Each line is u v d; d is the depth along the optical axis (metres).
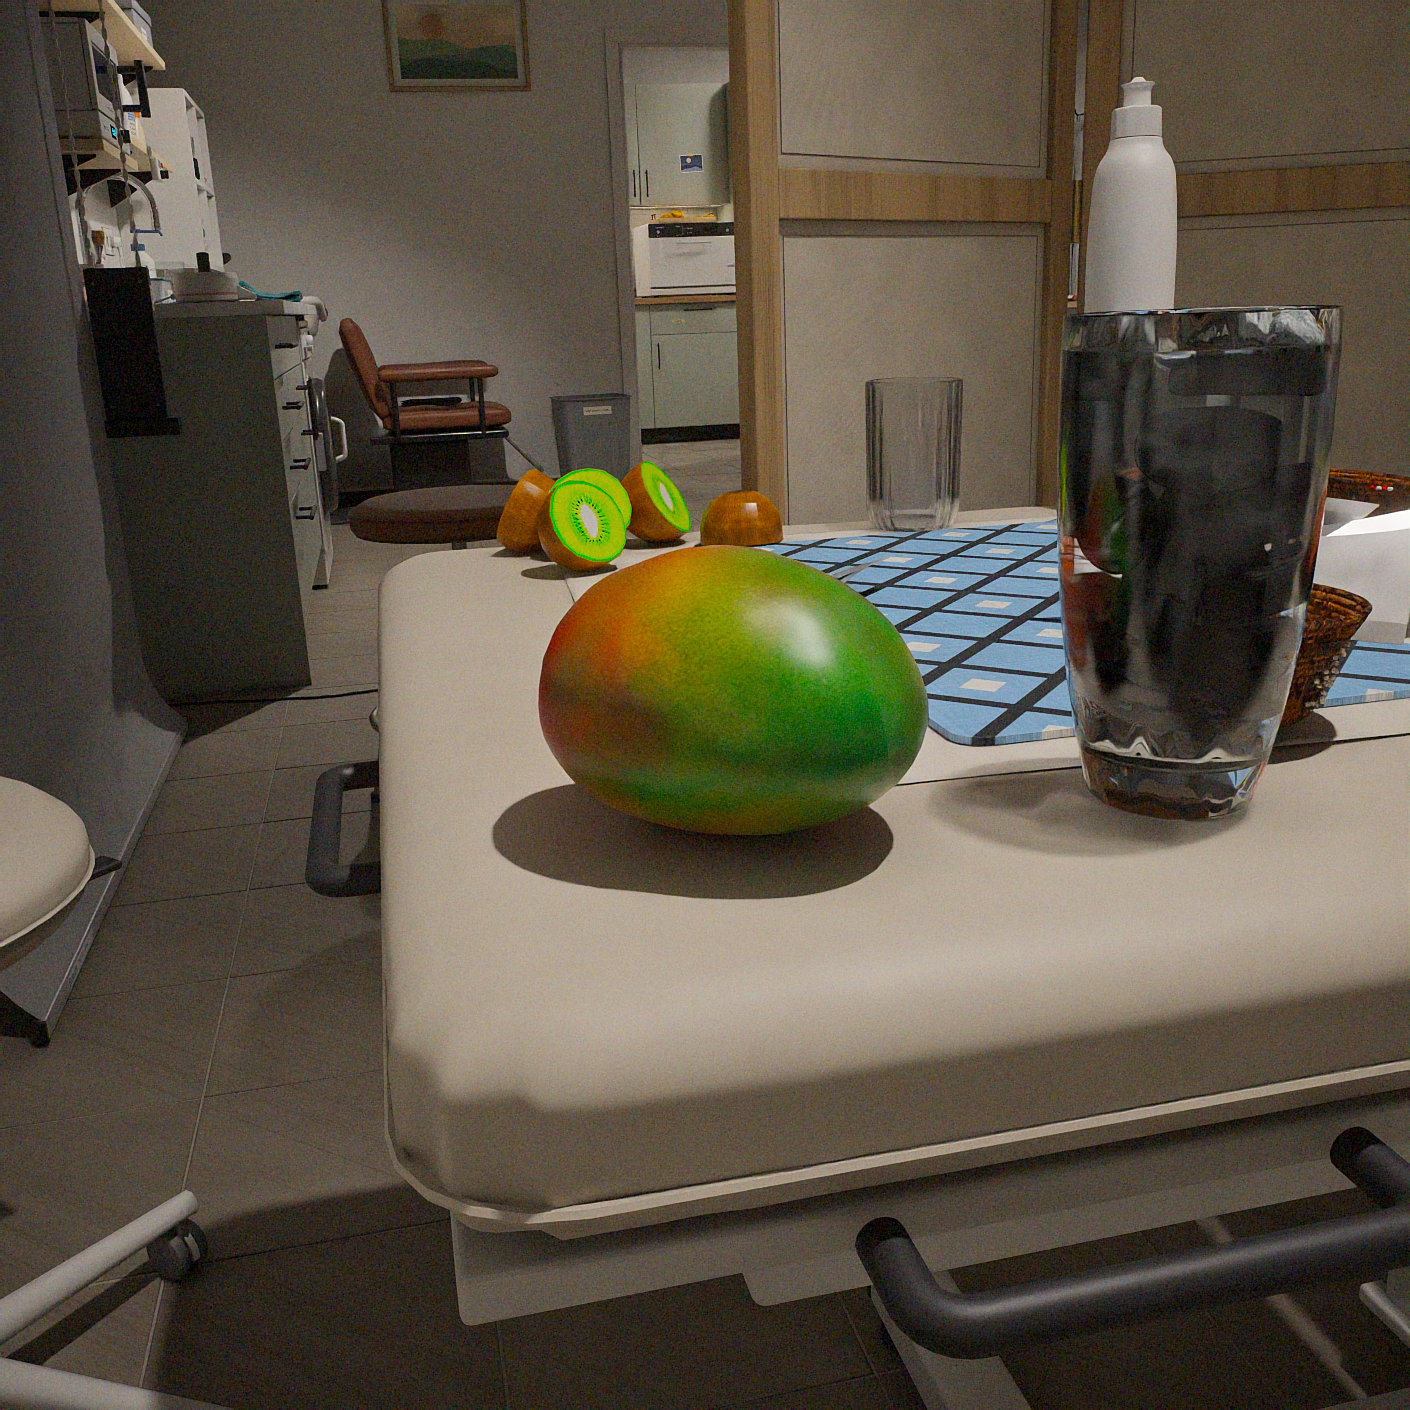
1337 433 1.361
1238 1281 0.325
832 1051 0.327
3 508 1.987
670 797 0.381
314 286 6.068
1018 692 0.534
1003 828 0.410
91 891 2.027
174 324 3.005
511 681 0.599
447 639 0.679
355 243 6.059
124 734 2.576
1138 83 0.895
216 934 1.966
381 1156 1.431
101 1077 1.604
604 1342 1.162
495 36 5.957
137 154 4.018
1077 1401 1.081
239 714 3.062
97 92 2.922
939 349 1.275
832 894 0.369
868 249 1.187
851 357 1.199
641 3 6.065
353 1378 1.134
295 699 3.166
